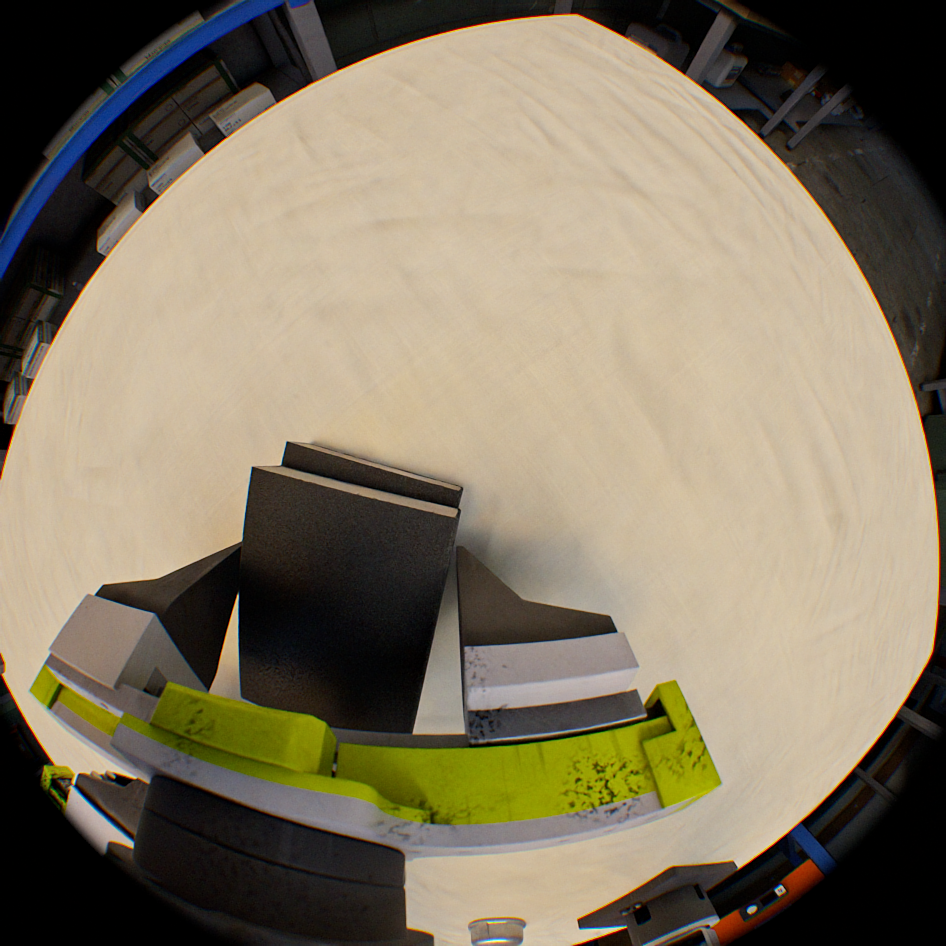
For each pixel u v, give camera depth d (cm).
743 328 16.9
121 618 6.6
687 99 16.6
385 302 16.8
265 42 31.9
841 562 17.1
